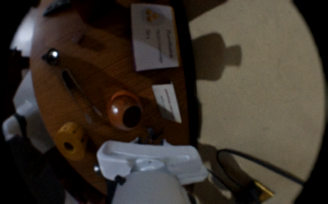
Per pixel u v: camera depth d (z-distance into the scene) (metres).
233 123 0.186
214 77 0.208
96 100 0.200
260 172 0.108
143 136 0.276
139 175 0.084
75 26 0.122
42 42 0.078
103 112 0.214
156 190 0.066
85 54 0.160
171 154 0.166
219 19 0.130
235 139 0.186
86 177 0.225
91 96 0.192
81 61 0.161
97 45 0.167
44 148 0.204
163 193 0.064
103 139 0.229
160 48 0.193
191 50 0.243
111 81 0.205
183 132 0.336
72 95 0.161
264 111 0.110
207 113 0.269
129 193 0.060
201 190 0.424
